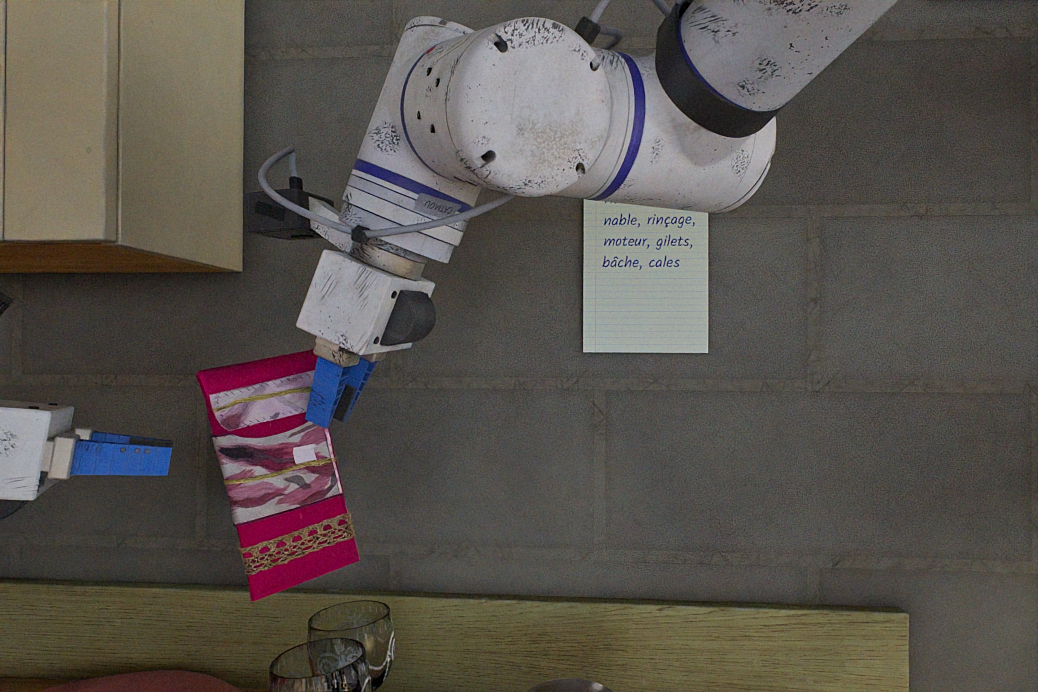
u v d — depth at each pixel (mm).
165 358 905
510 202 870
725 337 847
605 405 858
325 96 891
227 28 854
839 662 810
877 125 835
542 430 864
